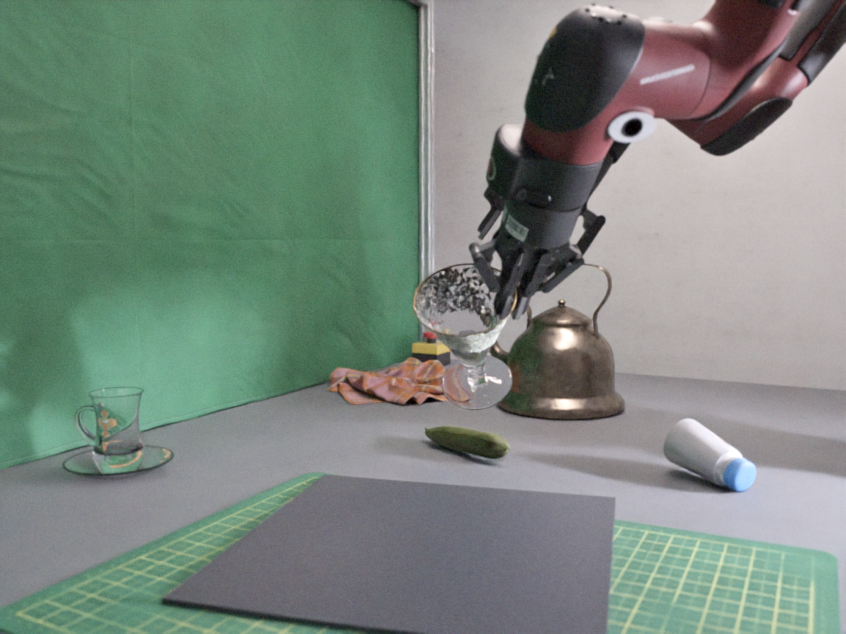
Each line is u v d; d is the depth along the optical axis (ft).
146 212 3.958
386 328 5.989
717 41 2.226
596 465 3.358
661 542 2.466
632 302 5.970
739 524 2.643
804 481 3.109
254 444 3.718
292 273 4.995
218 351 4.460
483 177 6.488
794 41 2.923
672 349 5.851
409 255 6.250
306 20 5.010
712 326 5.697
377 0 5.697
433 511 2.714
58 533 2.567
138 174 3.900
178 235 4.136
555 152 2.316
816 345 5.369
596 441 3.762
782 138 5.368
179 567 2.281
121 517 2.723
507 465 3.365
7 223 3.280
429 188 6.281
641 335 5.956
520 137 2.409
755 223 5.499
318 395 4.904
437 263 6.762
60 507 2.821
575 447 3.654
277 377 4.889
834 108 5.197
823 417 4.239
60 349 3.551
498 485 3.089
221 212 4.427
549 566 2.248
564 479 3.163
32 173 3.380
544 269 2.732
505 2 6.270
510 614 1.957
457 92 6.540
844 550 2.406
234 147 4.478
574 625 1.897
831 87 5.195
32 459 3.423
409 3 6.100
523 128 2.405
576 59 2.122
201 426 4.079
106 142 3.710
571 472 3.258
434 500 2.829
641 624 1.934
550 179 2.379
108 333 3.770
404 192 6.155
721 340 5.674
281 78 4.814
